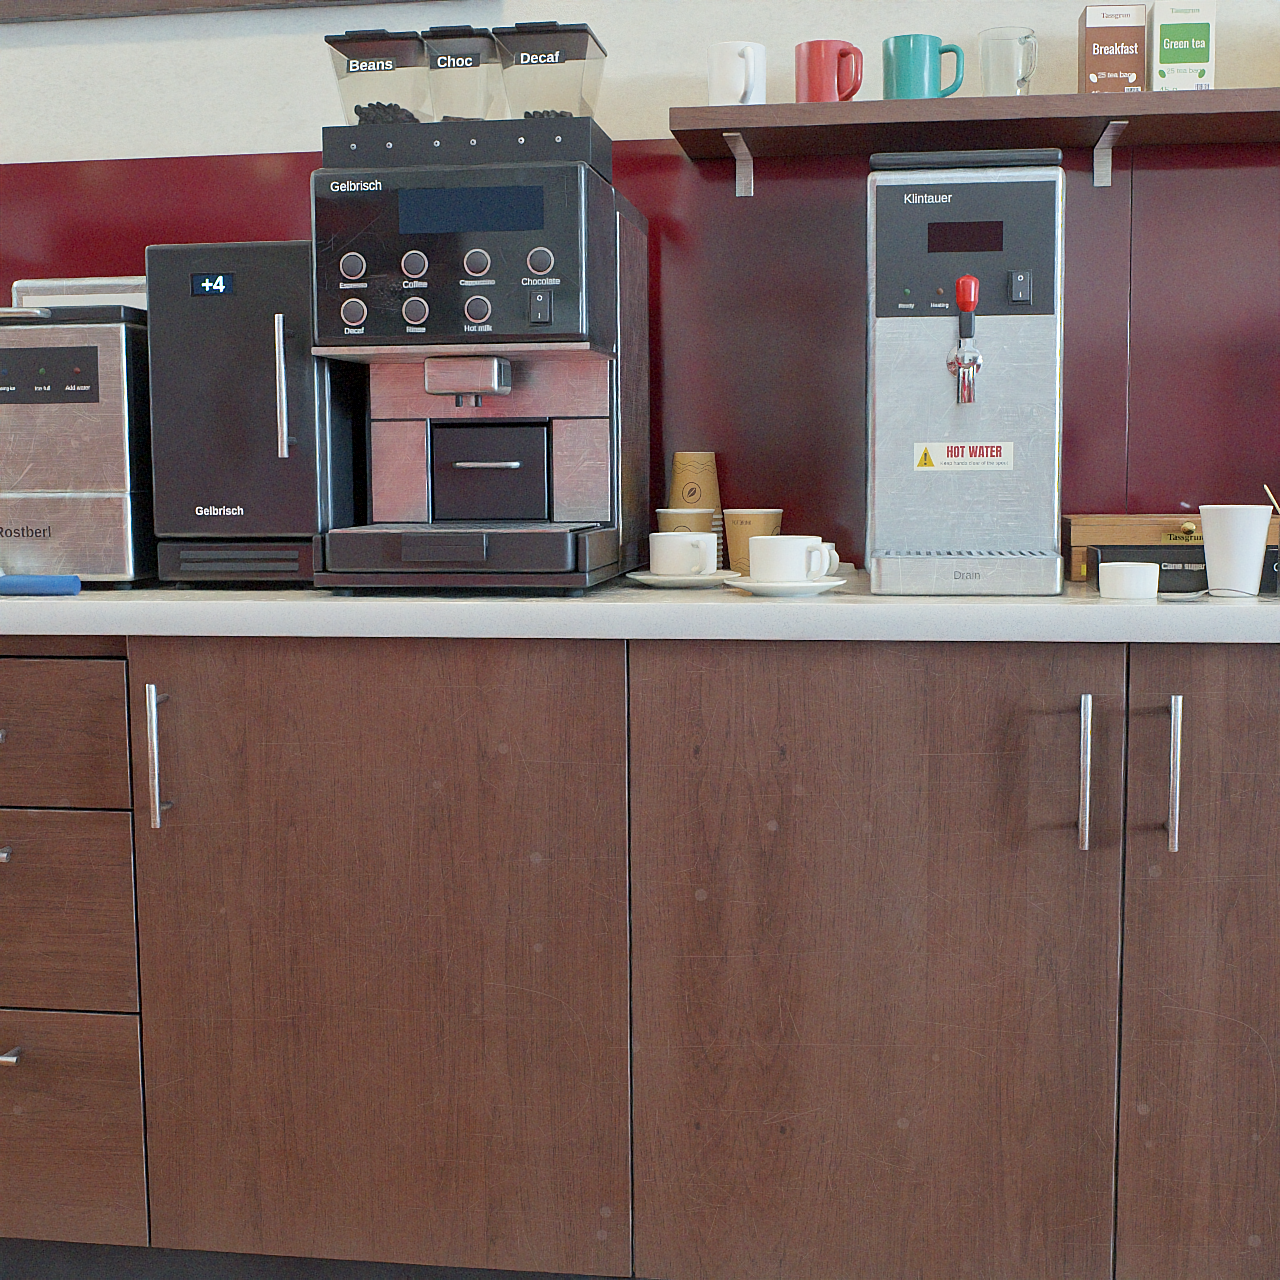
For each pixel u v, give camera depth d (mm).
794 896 1997
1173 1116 1960
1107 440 2490
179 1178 2142
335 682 2051
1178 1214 1970
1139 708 1921
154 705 2042
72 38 2658
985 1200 2000
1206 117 2246
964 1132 1996
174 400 2181
